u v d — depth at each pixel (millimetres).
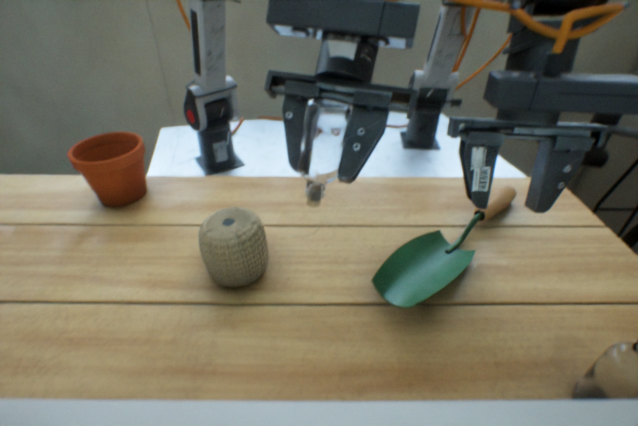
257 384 317
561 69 318
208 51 598
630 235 923
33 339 350
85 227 491
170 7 1182
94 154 536
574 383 319
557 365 333
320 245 467
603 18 298
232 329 363
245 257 377
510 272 430
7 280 411
